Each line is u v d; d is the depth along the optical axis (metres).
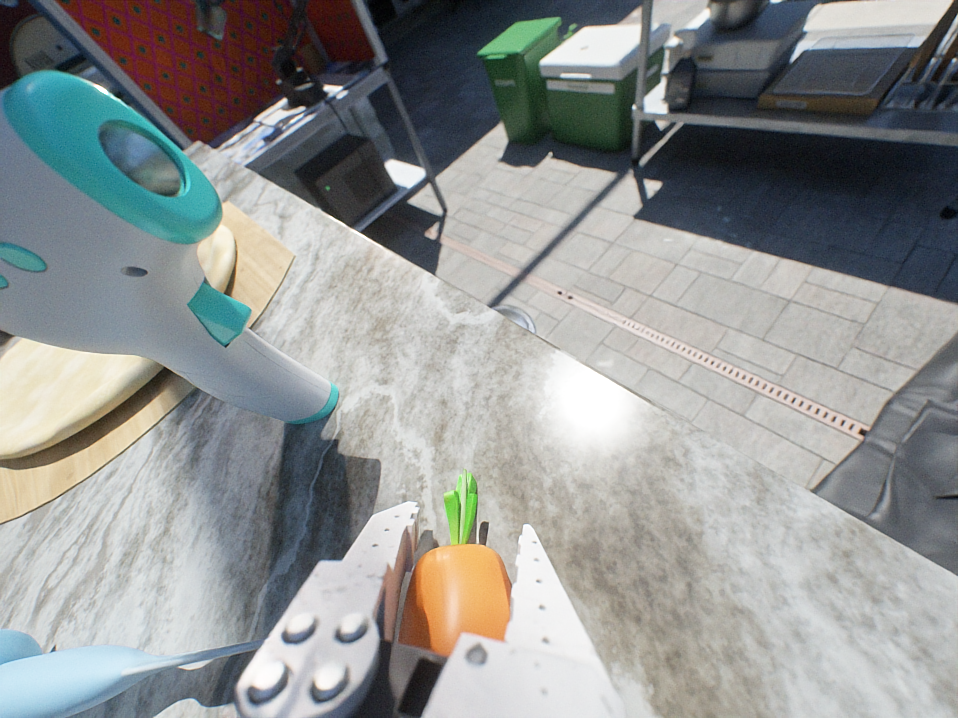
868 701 0.093
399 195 1.764
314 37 1.619
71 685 0.126
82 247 0.091
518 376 0.180
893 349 0.932
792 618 0.105
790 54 1.254
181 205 0.094
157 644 0.160
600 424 0.154
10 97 0.071
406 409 0.190
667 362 1.102
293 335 0.257
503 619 0.103
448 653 0.093
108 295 0.105
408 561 0.121
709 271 1.236
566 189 1.746
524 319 1.361
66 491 0.238
